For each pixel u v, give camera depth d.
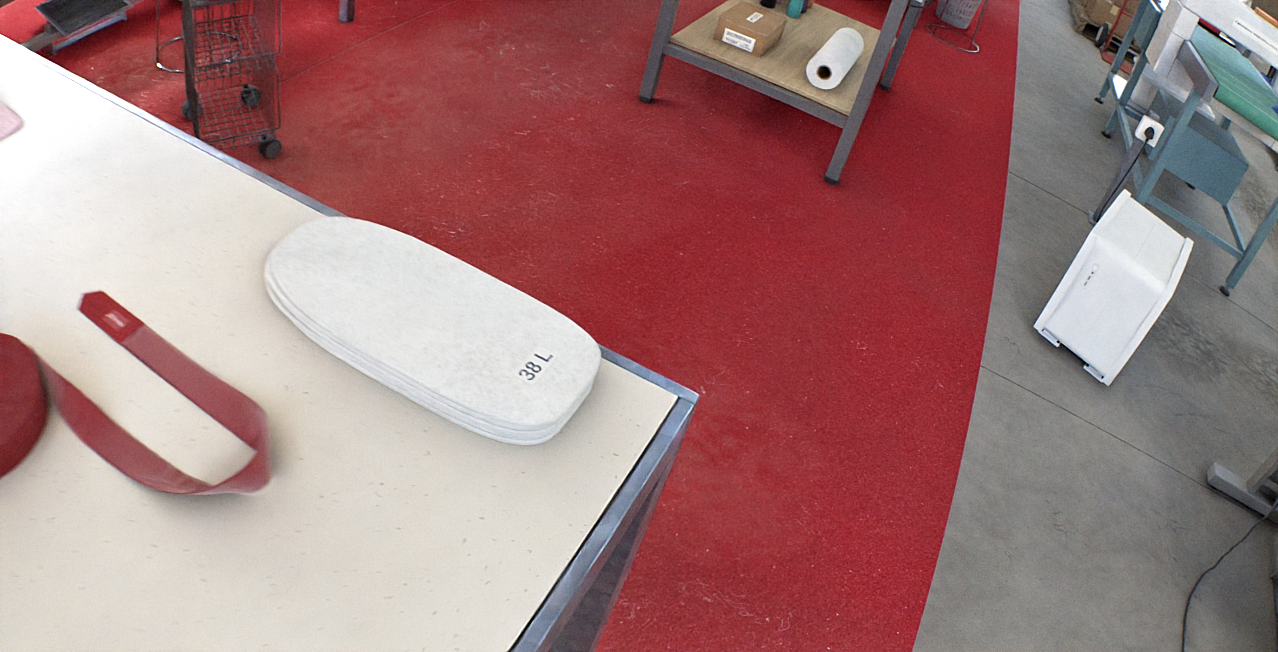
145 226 0.599
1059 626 1.422
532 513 0.493
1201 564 1.606
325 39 2.522
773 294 1.992
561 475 0.518
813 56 2.596
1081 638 1.407
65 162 0.636
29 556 0.377
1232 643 1.436
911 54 3.554
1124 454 1.841
